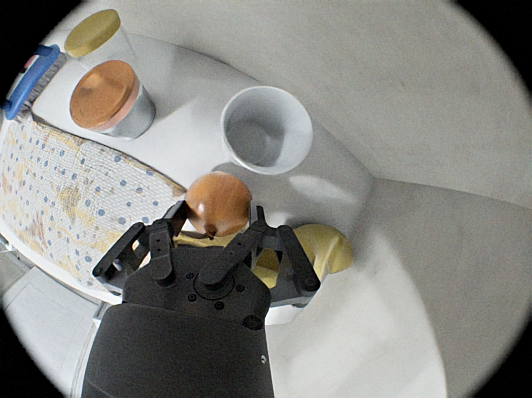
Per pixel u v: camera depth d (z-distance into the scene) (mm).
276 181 232
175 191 177
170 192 175
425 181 210
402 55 58
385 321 186
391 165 240
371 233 296
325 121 224
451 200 165
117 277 61
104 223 139
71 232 114
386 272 233
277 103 127
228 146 108
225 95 171
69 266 115
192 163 180
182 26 84
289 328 353
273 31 87
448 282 129
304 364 251
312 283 71
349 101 153
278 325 390
